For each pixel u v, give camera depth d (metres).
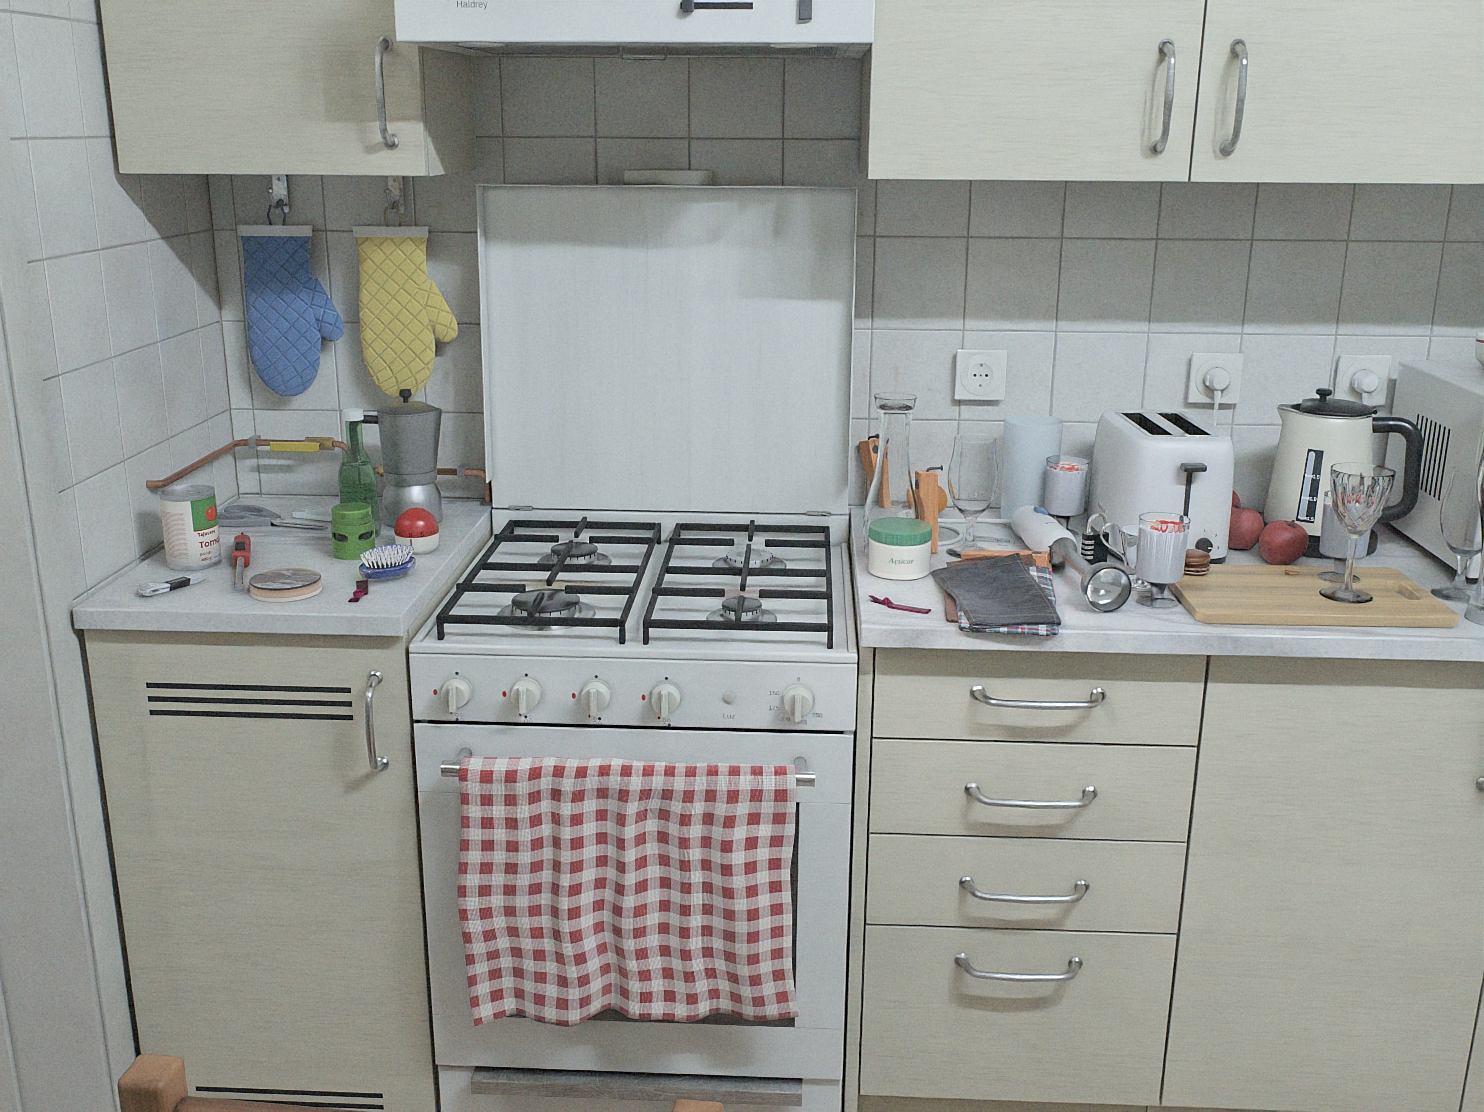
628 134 2.288
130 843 2.034
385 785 1.987
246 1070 2.137
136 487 2.118
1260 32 1.890
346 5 1.938
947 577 2.022
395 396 2.388
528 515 2.407
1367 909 1.988
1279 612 1.875
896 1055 2.095
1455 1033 2.037
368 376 2.425
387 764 1.974
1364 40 1.886
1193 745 1.940
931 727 1.942
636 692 1.919
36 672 1.878
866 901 2.032
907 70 1.926
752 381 2.336
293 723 1.967
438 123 2.056
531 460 2.386
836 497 2.375
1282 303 2.313
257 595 1.947
